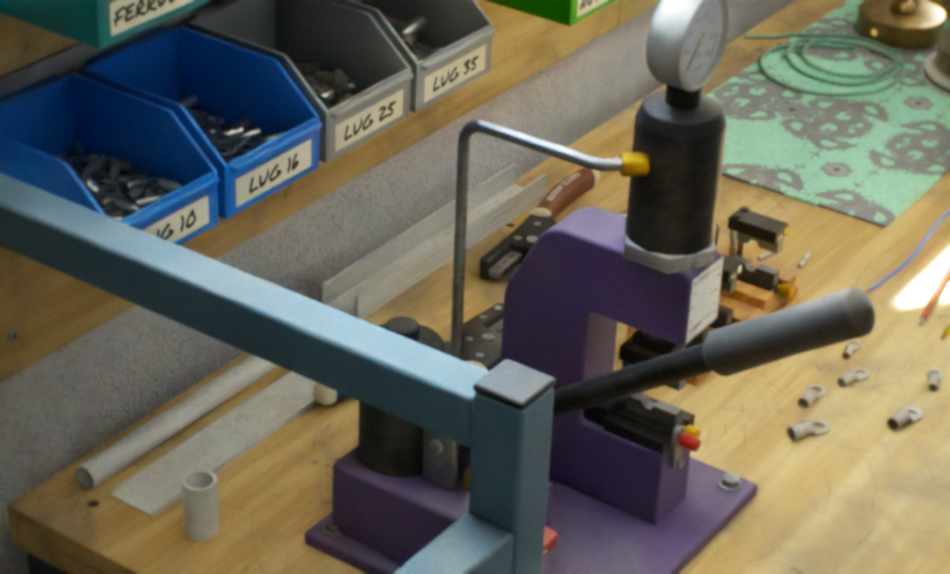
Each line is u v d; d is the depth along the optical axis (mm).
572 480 1497
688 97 1318
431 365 986
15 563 1575
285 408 1602
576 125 2131
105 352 1586
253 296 1038
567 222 1420
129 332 1603
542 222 1844
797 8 2389
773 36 2301
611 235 1402
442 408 975
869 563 1455
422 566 952
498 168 2019
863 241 1884
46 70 1397
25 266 1449
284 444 1561
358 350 996
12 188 1133
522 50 1948
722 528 1481
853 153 2041
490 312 1704
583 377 1452
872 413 1628
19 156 1313
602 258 1395
